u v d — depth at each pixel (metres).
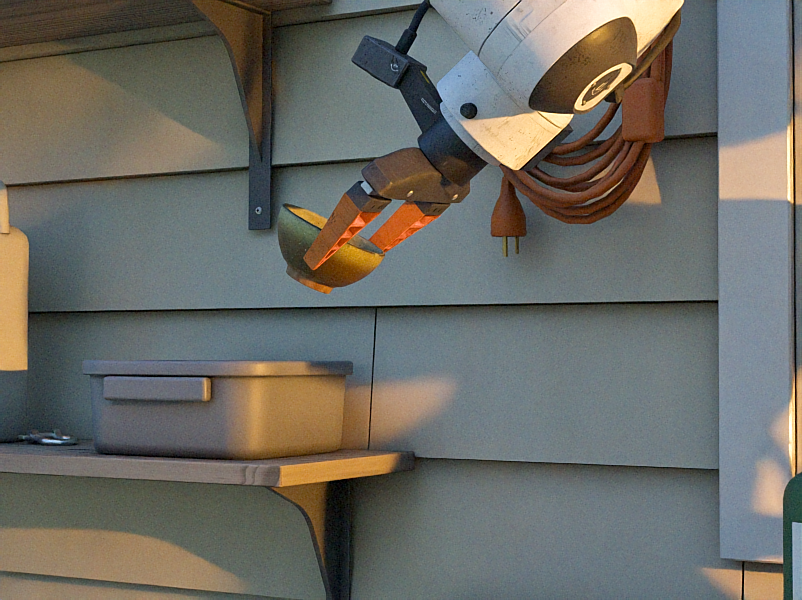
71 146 1.755
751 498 1.329
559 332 1.454
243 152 1.630
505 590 1.461
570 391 1.439
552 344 1.455
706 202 1.382
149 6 1.590
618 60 0.978
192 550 1.650
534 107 1.000
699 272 1.376
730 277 1.344
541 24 0.960
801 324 1.326
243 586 1.611
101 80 1.746
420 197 1.119
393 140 1.538
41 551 1.755
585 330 1.441
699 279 1.375
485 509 1.484
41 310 1.764
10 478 1.794
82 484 1.739
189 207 1.677
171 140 1.682
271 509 1.607
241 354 1.634
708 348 1.379
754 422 1.330
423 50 1.536
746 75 1.343
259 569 1.604
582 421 1.429
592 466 1.435
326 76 1.590
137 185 1.718
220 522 1.637
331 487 1.536
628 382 1.412
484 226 1.491
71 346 1.755
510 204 1.428
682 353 1.390
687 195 1.392
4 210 1.637
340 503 1.550
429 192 1.123
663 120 1.334
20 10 1.610
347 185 1.578
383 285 1.539
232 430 1.363
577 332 1.444
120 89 1.730
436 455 1.501
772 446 1.321
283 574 1.588
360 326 1.565
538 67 0.967
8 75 1.821
